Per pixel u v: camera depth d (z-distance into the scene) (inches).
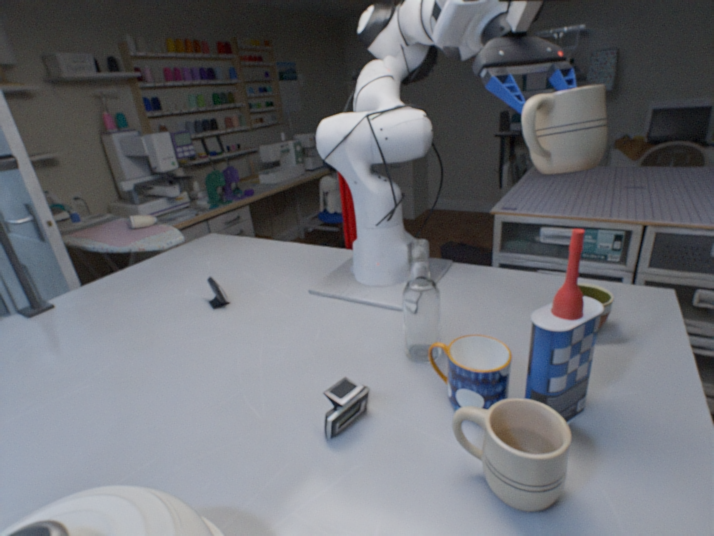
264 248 51.88
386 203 35.28
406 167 167.81
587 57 138.01
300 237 165.36
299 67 155.86
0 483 21.41
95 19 93.57
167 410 25.47
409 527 17.35
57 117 89.65
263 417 24.16
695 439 20.10
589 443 20.44
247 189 109.72
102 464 21.98
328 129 33.68
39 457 22.84
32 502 20.16
